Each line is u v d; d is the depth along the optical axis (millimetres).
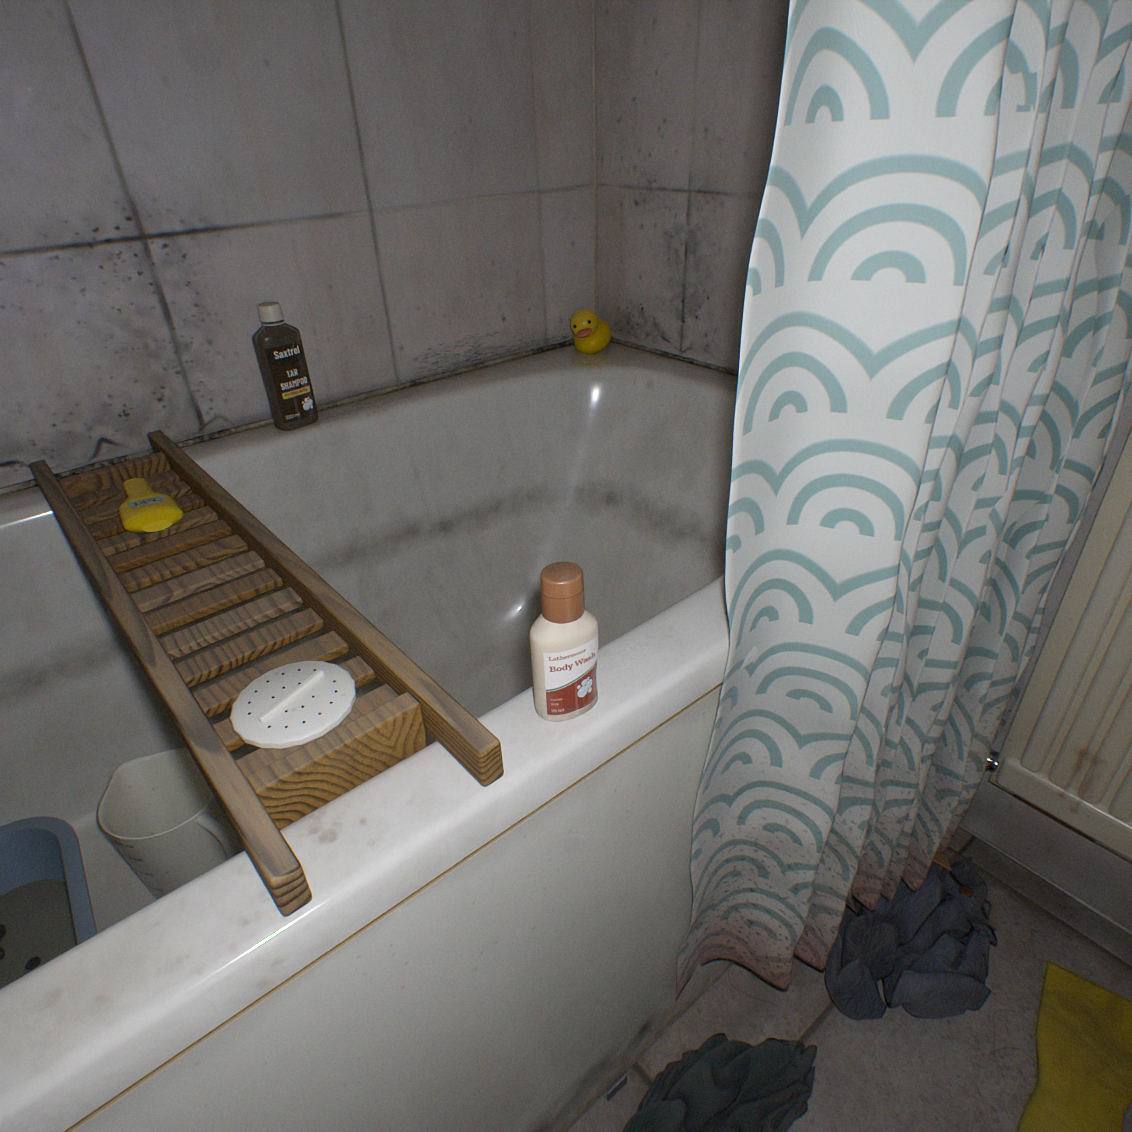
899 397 442
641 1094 766
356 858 386
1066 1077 749
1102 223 484
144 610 578
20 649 790
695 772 599
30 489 796
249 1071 392
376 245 948
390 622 1072
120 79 720
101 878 829
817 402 464
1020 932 900
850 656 535
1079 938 891
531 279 1120
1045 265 482
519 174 1037
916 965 822
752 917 751
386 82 877
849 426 466
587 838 527
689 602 573
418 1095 518
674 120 975
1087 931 898
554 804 481
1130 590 710
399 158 922
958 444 504
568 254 1145
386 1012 452
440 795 419
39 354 766
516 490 1119
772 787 646
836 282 426
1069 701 792
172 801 841
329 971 402
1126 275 536
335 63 834
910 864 854
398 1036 471
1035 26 359
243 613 560
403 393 1027
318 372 964
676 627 546
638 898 625
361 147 889
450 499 1071
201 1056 364
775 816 657
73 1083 308
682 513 1034
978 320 430
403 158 925
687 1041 808
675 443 1048
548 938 550
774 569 518
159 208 782
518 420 1085
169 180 778
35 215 720
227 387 898
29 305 744
